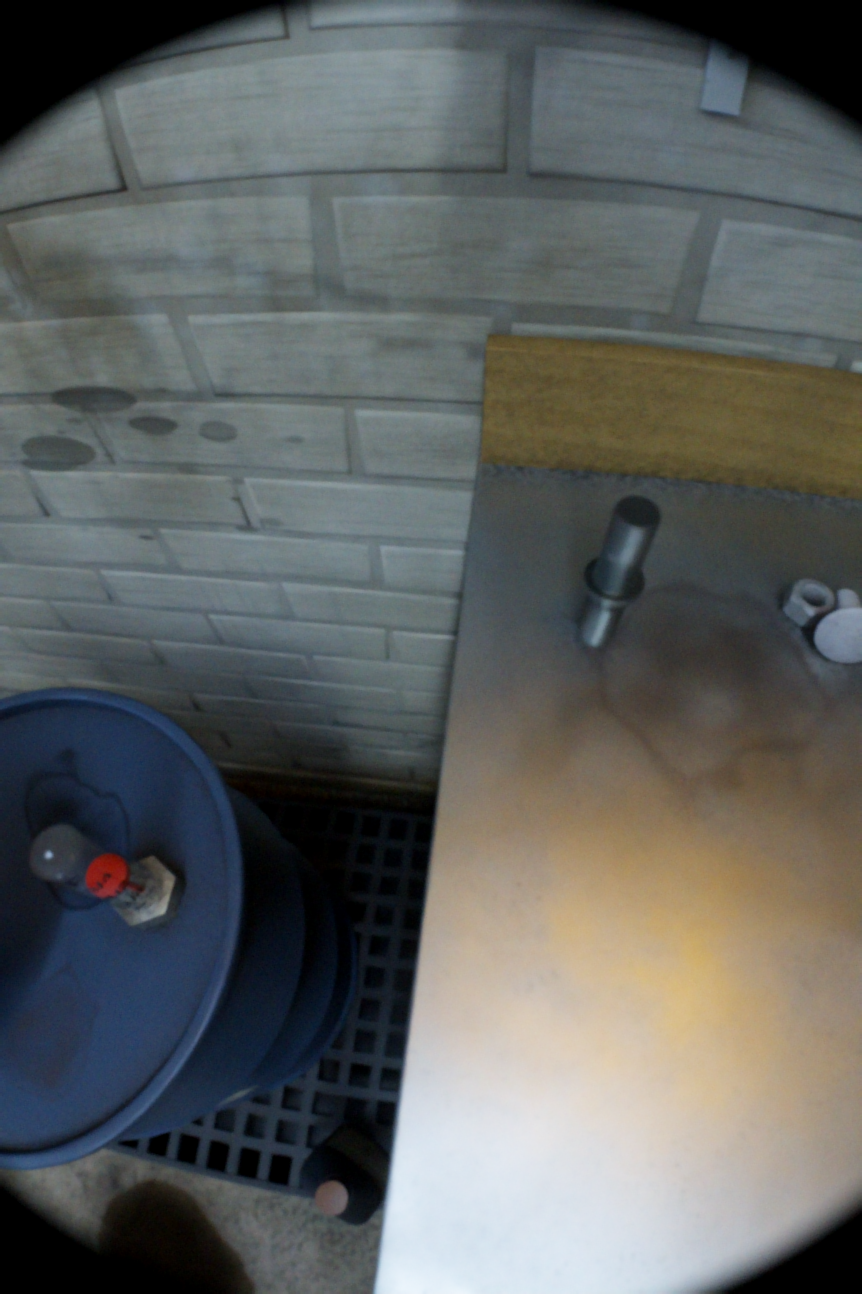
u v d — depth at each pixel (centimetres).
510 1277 19.8
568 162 28.5
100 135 28.2
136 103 26.9
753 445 38.6
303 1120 81.7
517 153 28.7
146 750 49.6
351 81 26.2
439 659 73.8
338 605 66.4
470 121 27.5
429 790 115.3
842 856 28.1
